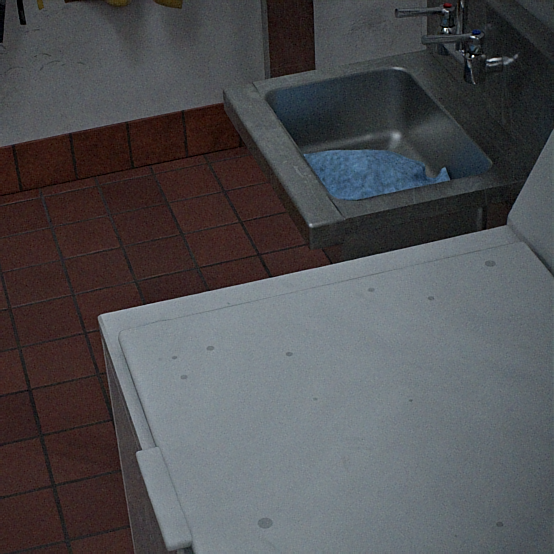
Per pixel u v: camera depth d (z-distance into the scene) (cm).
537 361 136.3
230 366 141.0
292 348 142.4
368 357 139.8
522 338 139.6
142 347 145.3
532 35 176.8
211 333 146.1
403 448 127.9
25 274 323.1
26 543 248.9
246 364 141.0
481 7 189.2
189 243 326.9
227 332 145.9
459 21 187.3
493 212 216.1
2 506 257.8
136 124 351.4
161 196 346.2
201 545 120.3
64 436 273.0
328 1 343.8
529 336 139.8
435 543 117.3
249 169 353.0
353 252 185.1
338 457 127.9
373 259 158.5
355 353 140.6
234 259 319.4
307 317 146.6
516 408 130.7
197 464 129.2
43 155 350.3
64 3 327.4
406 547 117.3
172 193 346.9
